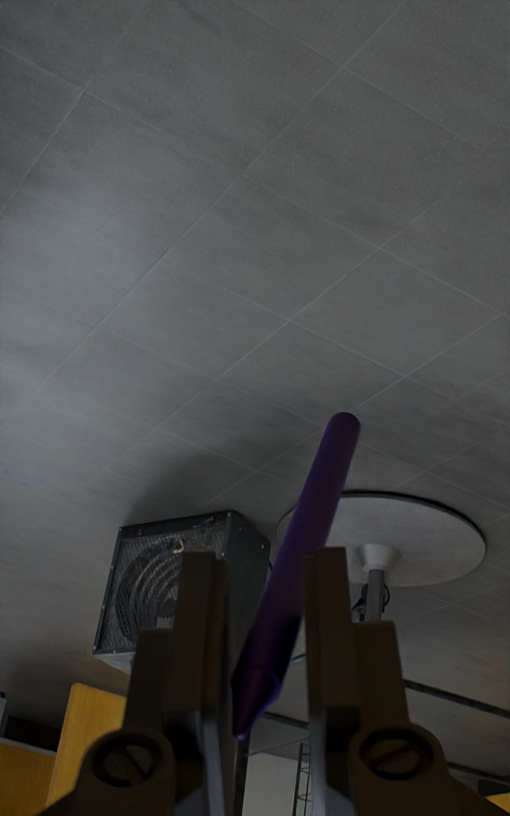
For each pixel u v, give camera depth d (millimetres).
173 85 1313
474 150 1336
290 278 1599
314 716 147
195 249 1572
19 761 3954
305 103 1309
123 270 1638
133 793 136
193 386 1892
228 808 161
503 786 3788
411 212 1445
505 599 2495
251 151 1389
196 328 1741
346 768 145
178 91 1320
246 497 2231
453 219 1446
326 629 158
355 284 1591
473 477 2031
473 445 1933
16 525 2514
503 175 1365
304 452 2038
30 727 4042
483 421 1861
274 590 188
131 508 2351
